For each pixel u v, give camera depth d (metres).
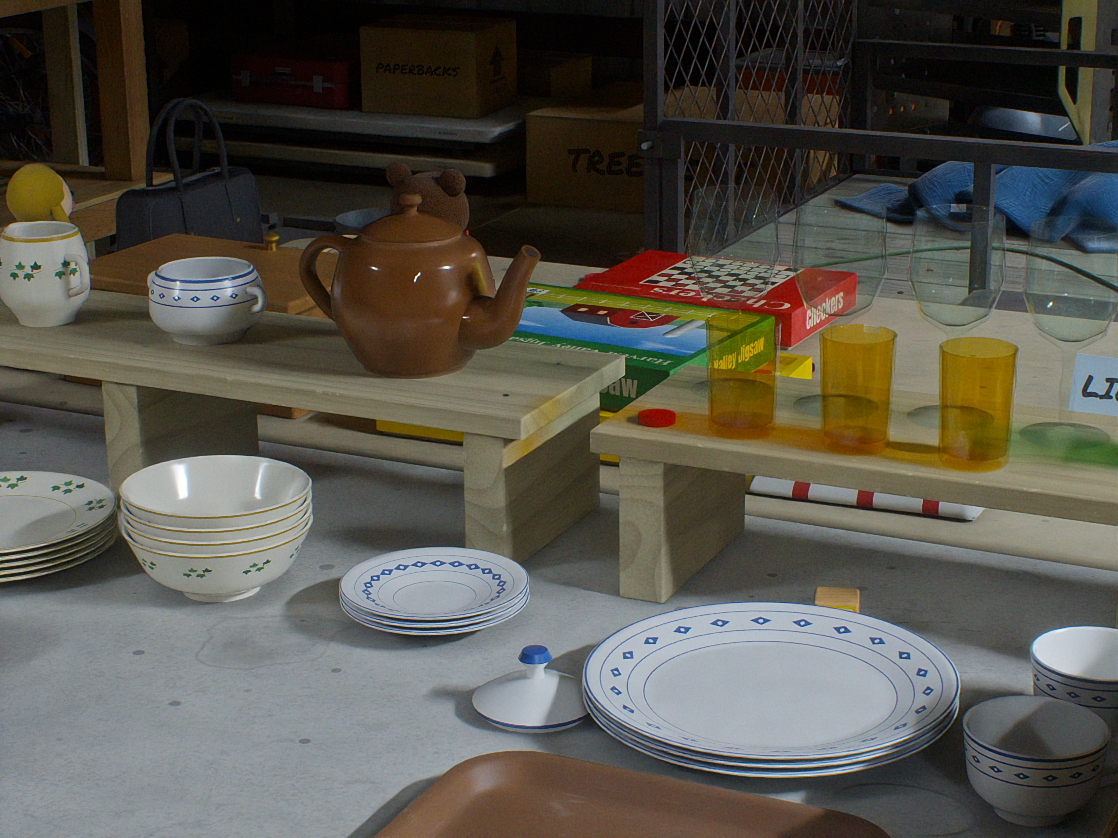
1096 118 5.070
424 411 1.792
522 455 1.811
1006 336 2.484
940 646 1.666
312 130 7.007
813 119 6.467
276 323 2.034
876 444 1.683
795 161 4.638
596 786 1.429
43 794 1.451
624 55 7.782
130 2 5.600
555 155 6.600
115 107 5.661
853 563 1.829
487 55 6.891
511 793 1.438
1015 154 3.687
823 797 1.436
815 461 1.648
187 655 1.664
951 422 1.732
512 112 6.979
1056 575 1.799
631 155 6.491
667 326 2.166
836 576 1.802
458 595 1.724
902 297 3.920
